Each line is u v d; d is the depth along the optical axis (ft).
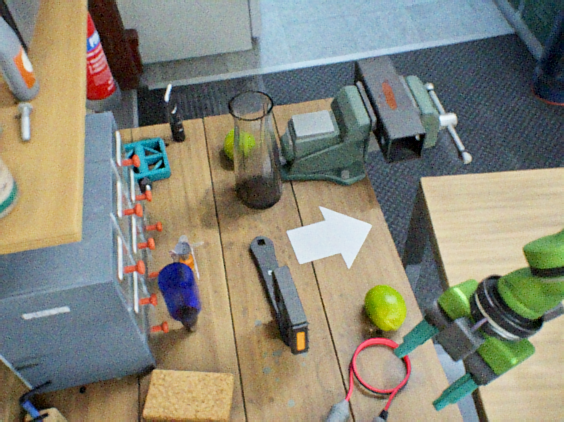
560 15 7.315
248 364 2.705
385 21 9.376
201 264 3.062
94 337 2.378
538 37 8.442
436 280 6.352
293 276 2.992
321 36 9.215
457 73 8.499
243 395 2.619
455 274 3.130
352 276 2.976
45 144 2.044
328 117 3.269
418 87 3.252
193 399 2.517
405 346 2.236
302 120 3.264
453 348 1.964
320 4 9.758
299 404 2.580
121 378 2.693
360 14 9.529
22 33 2.238
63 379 2.603
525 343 1.979
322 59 8.845
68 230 1.803
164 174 3.423
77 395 2.655
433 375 2.638
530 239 3.252
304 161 3.300
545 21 8.214
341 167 3.396
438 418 2.521
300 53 8.972
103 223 2.259
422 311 6.125
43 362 2.455
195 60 8.970
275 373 2.672
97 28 7.741
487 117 7.902
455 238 3.276
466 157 3.221
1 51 2.018
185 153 3.582
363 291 2.919
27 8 2.329
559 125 7.741
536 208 3.385
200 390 2.540
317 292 2.927
